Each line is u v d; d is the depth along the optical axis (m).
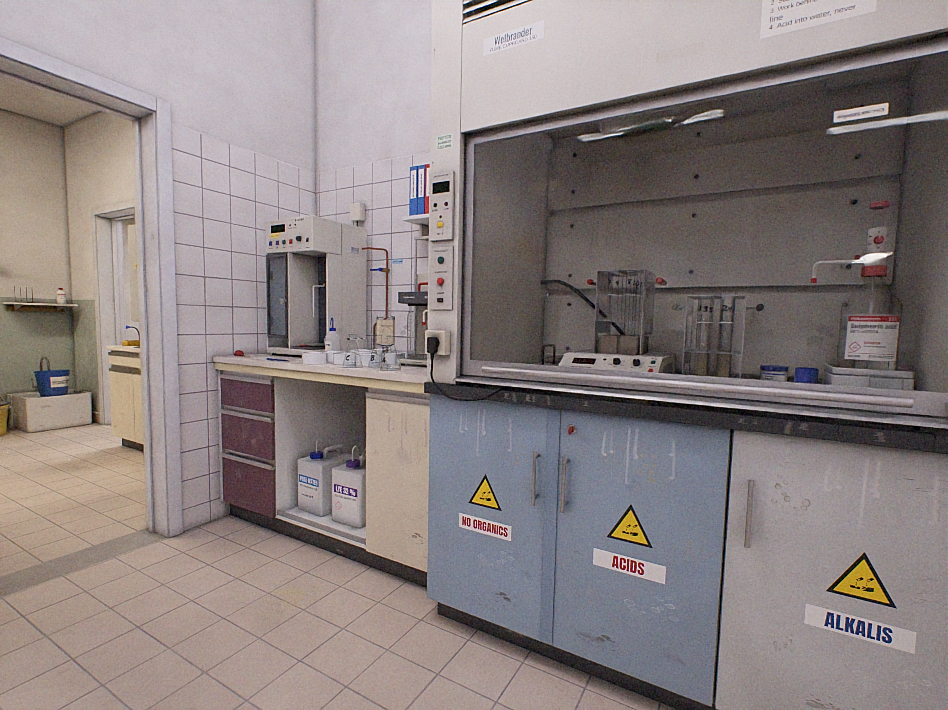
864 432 1.028
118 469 3.358
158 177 2.207
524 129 1.440
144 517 2.574
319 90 2.956
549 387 1.389
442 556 1.662
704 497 1.224
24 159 4.537
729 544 1.201
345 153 2.878
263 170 2.686
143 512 2.638
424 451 1.851
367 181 2.792
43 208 4.679
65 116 4.516
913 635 1.029
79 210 4.707
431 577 1.693
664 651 1.298
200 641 1.604
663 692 1.379
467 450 1.583
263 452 2.361
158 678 1.437
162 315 2.261
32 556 2.138
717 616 1.225
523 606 1.511
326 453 2.455
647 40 1.216
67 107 4.317
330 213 2.960
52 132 4.705
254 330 2.696
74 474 3.235
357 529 2.220
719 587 1.219
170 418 2.313
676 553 1.267
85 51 1.959
